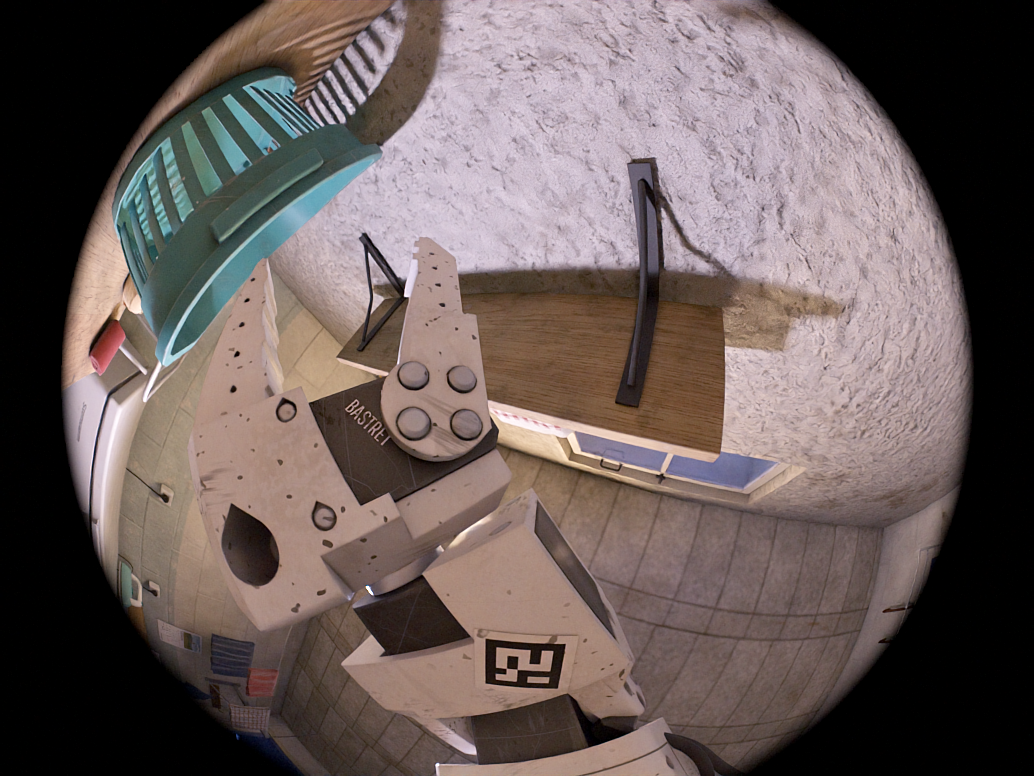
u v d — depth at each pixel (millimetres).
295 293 970
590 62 122
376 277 583
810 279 176
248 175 103
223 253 105
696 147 153
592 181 236
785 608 473
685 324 283
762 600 562
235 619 556
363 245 492
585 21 83
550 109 181
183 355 506
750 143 118
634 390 254
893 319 100
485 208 322
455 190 312
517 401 302
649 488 1022
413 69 158
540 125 201
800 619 388
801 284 188
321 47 80
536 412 286
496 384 327
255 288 52
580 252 321
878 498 273
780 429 384
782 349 267
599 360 297
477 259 411
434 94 189
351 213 411
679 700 423
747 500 753
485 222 343
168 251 67
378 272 564
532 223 315
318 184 152
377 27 92
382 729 498
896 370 122
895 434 160
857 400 213
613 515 1066
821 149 68
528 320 378
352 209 402
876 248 80
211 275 101
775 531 709
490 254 393
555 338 340
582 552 1014
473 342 61
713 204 191
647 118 154
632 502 1069
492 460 58
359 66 147
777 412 357
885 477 220
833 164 69
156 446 411
